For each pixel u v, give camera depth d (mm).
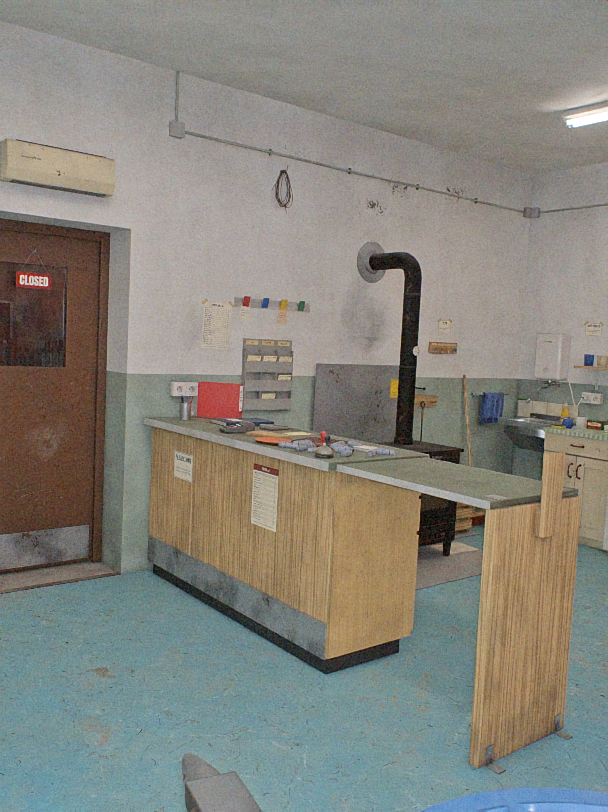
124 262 4480
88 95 4177
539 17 3523
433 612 4174
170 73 4463
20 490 4471
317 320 5315
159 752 2645
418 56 4070
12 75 3924
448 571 4939
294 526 3448
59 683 3123
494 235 6404
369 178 5488
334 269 5367
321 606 3301
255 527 3698
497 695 2666
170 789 2433
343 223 5378
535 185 6629
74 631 3667
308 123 5109
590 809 994
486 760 2655
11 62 3915
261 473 3646
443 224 6009
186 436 4222
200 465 4108
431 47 3939
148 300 4511
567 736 2887
